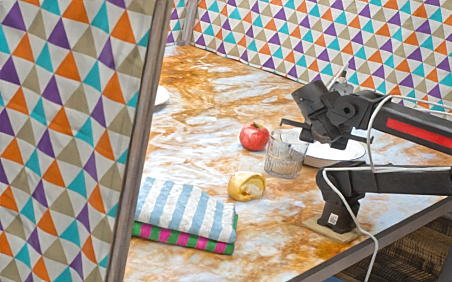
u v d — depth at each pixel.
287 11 2.543
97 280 1.157
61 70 1.113
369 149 1.568
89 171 1.130
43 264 1.231
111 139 1.077
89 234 1.148
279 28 2.573
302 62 2.546
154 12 1.016
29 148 1.200
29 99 1.175
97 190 1.115
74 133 1.135
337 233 1.717
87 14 1.068
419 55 2.327
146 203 1.614
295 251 1.650
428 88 2.324
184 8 2.724
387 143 2.206
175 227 1.597
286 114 2.311
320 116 1.689
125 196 1.115
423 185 1.573
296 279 1.577
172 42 2.752
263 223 1.738
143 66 1.045
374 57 2.405
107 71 1.057
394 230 1.816
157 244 1.615
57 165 1.164
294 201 1.844
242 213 1.767
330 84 1.762
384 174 1.620
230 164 1.978
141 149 1.094
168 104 2.278
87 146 1.126
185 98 2.334
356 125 1.627
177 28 2.739
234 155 2.027
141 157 1.098
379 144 2.193
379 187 1.633
